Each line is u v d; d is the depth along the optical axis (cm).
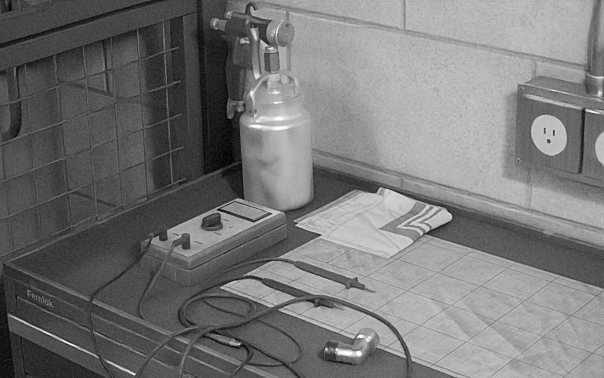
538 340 143.3
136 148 218.8
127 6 180.5
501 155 170.2
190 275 157.6
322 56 185.6
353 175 187.5
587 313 148.8
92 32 176.6
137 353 149.7
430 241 168.2
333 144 189.2
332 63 184.8
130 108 216.8
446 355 140.9
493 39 165.7
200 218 167.9
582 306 150.4
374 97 181.5
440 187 178.5
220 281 159.2
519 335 144.5
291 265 162.7
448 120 174.2
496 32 165.1
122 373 146.9
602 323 146.4
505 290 154.8
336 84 185.4
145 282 159.4
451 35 169.8
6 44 166.9
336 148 189.0
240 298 154.2
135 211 178.8
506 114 167.8
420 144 178.6
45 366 163.6
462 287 155.8
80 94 224.6
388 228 170.1
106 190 227.6
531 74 163.5
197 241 161.4
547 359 139.3
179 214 178.5
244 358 141.6
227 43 196.4
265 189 176.8
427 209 174.4
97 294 156.6
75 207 235.1
